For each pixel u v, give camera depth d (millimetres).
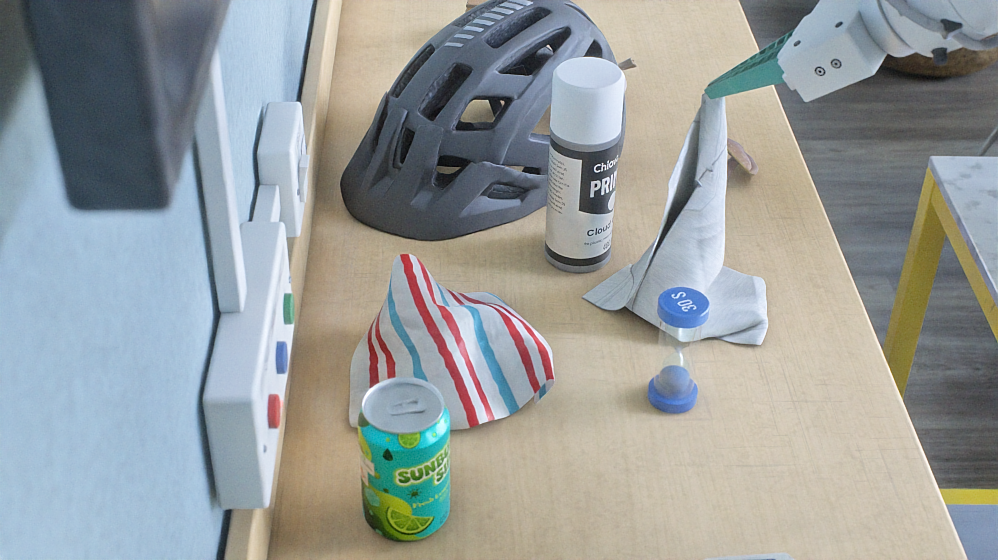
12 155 491
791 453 1099
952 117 3358
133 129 415
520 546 1013
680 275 1189
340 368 1173
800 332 1226
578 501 1051
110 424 631
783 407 1144
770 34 3708
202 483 866
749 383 1168
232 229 871
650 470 1080
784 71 1002
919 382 2546
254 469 879
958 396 2516
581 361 1187
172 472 772
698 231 1177
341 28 1699
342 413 1127
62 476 552
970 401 2506
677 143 1489
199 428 857
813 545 1019
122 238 657
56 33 395
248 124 1079
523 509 1043
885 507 1053
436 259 1305
